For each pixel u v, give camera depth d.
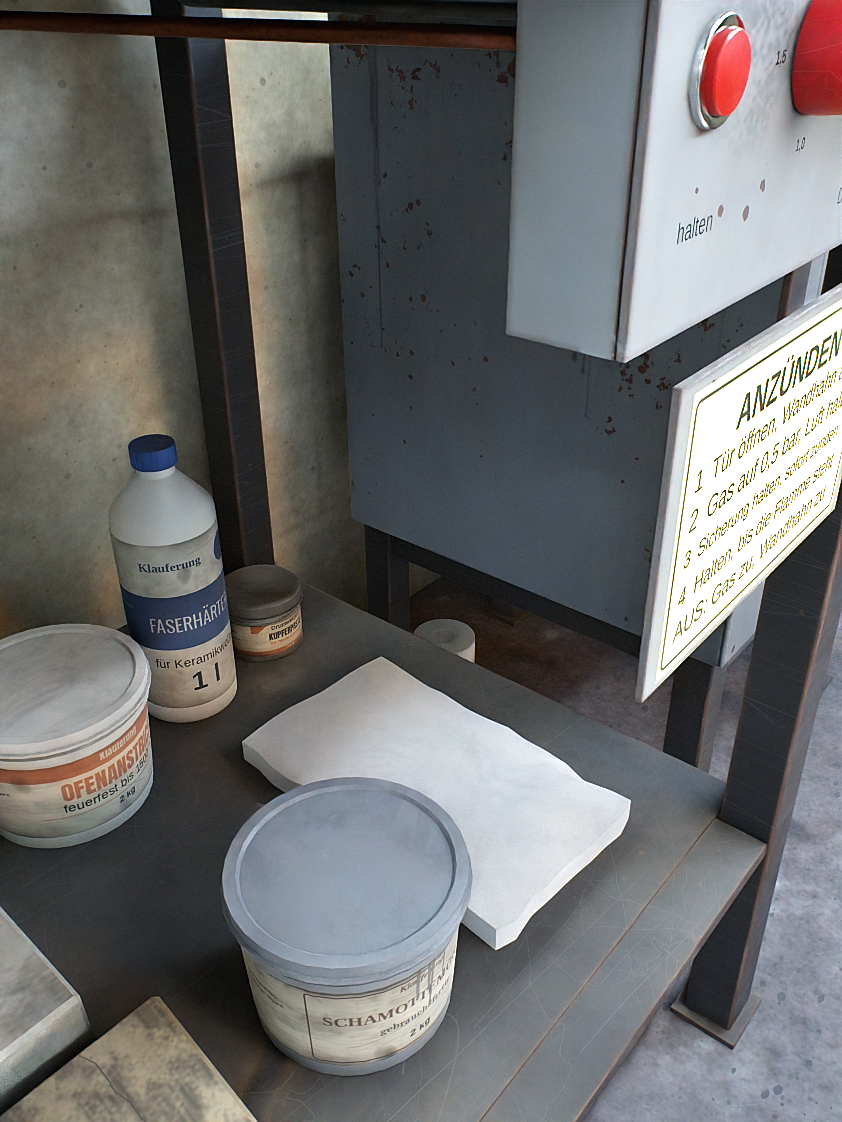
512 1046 0.592
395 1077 0.577
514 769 0.756
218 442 0.959
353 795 0.624
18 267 0.812
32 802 0.698
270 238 1.005
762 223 0.369
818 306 0.440
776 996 0.868
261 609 0.882
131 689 0.712
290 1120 0.557
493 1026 0.603
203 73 0.798
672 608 0.418
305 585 1.022
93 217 0.849
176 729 0.835
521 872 0.673
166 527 0.750
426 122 0.821
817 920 0.935
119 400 0.927
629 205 0.298
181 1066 0.517
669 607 0.414
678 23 0.280
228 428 0.940
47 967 0.567
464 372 0.899
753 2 0.310
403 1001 0.551
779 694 0.670
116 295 0.890
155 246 0.905
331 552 1.238
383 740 0.783
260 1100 0.566
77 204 0.835
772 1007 0.859
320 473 1.176
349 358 0.985
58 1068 0.556
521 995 0.621
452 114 0.802
